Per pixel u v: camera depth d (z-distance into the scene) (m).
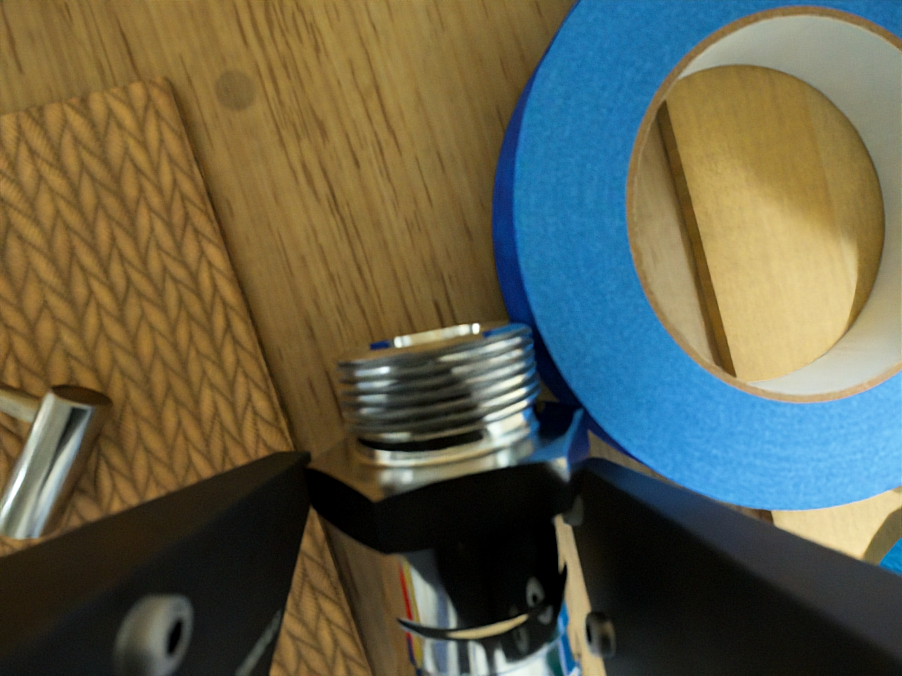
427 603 0.073
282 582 0.077
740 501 0.095
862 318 0.116
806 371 0.113
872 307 0.115
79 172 0.096
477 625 0.072
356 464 0.076
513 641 0.071
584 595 0.116
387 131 0.106
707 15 0.091
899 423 0.099
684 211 0.115
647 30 0.090
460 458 0.069
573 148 0.089
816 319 0.116
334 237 0.106
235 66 0.102
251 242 0.104
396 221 0.107
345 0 0.104
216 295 0.100
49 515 0.089
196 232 0.099
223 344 0.100
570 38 0.088
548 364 0.094
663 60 0.090
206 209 0.099
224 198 0.103
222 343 0.100
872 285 0.118
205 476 0.101
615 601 0.070
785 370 0.116
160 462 0.100
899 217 0.114
